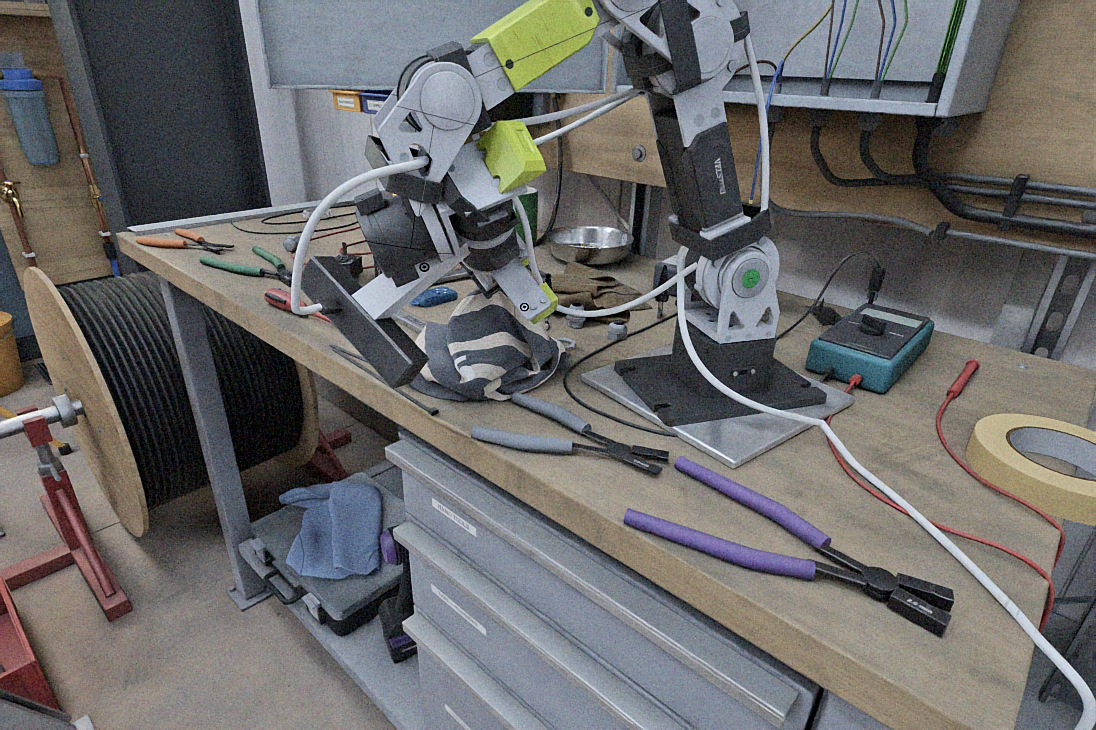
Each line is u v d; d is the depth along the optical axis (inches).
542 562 22.55
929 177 29.83
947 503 19.65
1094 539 40.37
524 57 17.01
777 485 20.23
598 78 32.94
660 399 23.75
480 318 26.09
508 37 16.69
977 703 13.41
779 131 35.94
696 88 19.01
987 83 27.78
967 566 16.92
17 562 63.63
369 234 18.13
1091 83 26.69
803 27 32.79
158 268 40.87
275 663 54.02
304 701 50.94
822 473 20.91
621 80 33.85
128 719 49.12
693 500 19.39
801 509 19.16
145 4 72.24
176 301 46.55
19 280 99.63
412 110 16.51
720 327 22.72
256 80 95.08
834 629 15.07
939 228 31.24
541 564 22.63
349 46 27.95
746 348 23.37
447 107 16.68
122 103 73.59
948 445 22.73
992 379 27.81
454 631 31.42
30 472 77.08
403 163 16.78
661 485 20.04
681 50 17.85
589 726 25.68
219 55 79.44
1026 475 19.48
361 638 48.17
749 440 21.99
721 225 21.29
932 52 29.45
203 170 82.27
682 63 18.02
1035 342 32.63
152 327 56.32
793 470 21.01
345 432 84.55
